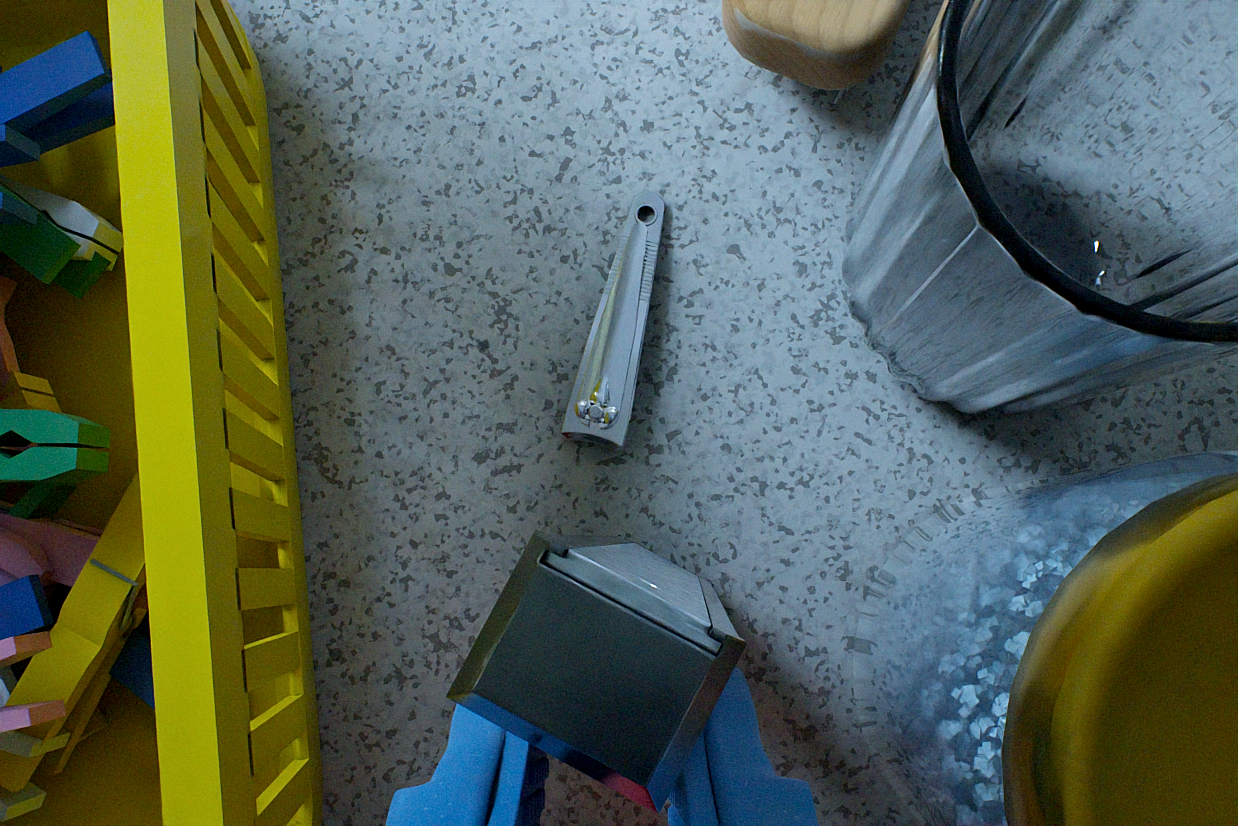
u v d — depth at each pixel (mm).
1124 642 108
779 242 226
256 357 223
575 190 229
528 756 122
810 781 215
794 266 226
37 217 202
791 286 225
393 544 223
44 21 232
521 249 228
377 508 224
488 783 113
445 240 229
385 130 232
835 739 215
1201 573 109
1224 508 110
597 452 223
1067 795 107
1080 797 107
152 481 140
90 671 197
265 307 212
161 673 137
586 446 223
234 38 209
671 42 232
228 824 137
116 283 227
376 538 223
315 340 228
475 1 234
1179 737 108
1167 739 108
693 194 228
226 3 207
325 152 232
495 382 226
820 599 218
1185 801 107
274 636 196
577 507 222
